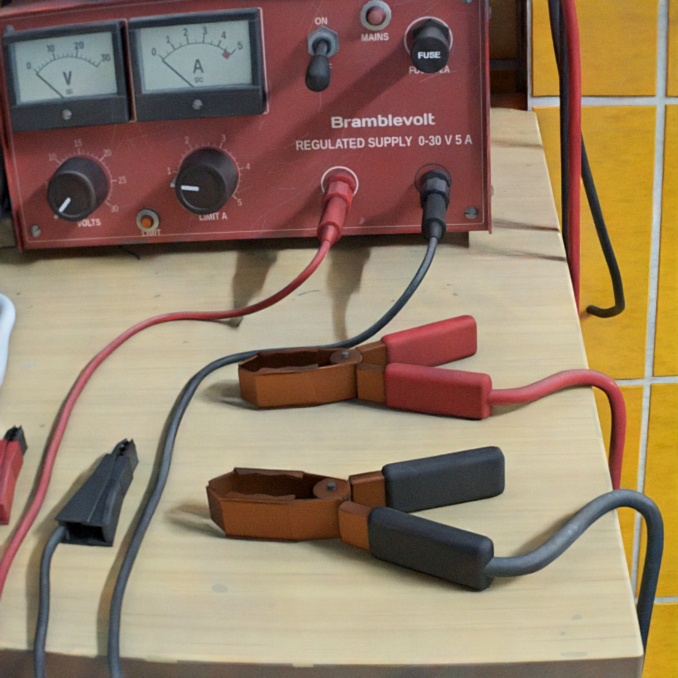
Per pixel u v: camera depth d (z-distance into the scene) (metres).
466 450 0.340
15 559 0.313
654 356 0.795
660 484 0.842
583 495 0.345
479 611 0.297
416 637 0.288
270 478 0.332
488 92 0.482
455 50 0.477
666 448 0.828
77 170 0.478
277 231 0.511
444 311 0.460
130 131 0.486
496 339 0.437
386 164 0.499
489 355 0.426
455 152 0.497
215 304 0.469
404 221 0.511
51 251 0.526
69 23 0.462
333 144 0.494
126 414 0.389
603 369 0.797
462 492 0.338
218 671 0.281
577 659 0.281
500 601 0.301
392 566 0.315
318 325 0.450
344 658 0.281
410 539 0.306
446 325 0.414
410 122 0.491
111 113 0.475
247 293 0.478
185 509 0.339
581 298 0.773
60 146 0.487
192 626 0.290
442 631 0.290
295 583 0.308
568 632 0.289
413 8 0.468
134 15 0.463
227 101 0.475
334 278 0.490
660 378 0.803
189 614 0.295
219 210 0.505
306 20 0.468
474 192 0.506
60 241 0.508
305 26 0.470
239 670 0.281
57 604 0.295
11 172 0.491
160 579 0.308
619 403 0.406
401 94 0.485
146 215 0.501
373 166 0.499
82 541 0.322
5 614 0.290
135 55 0.464
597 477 0.353
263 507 0.319
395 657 0.281
